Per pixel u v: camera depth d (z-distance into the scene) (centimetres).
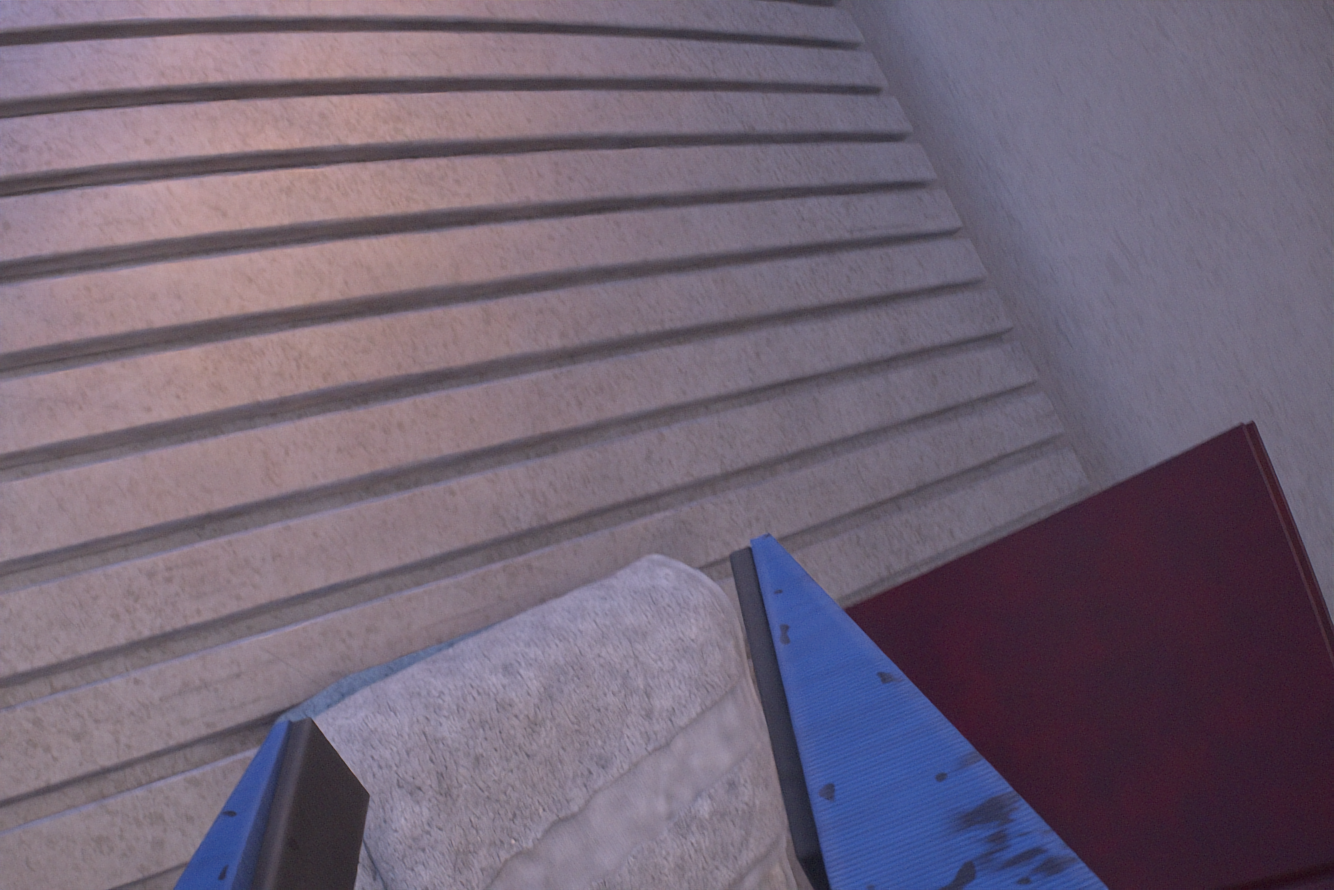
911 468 63.3
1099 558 41.6
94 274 41.3
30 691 35.4
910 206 73.7
